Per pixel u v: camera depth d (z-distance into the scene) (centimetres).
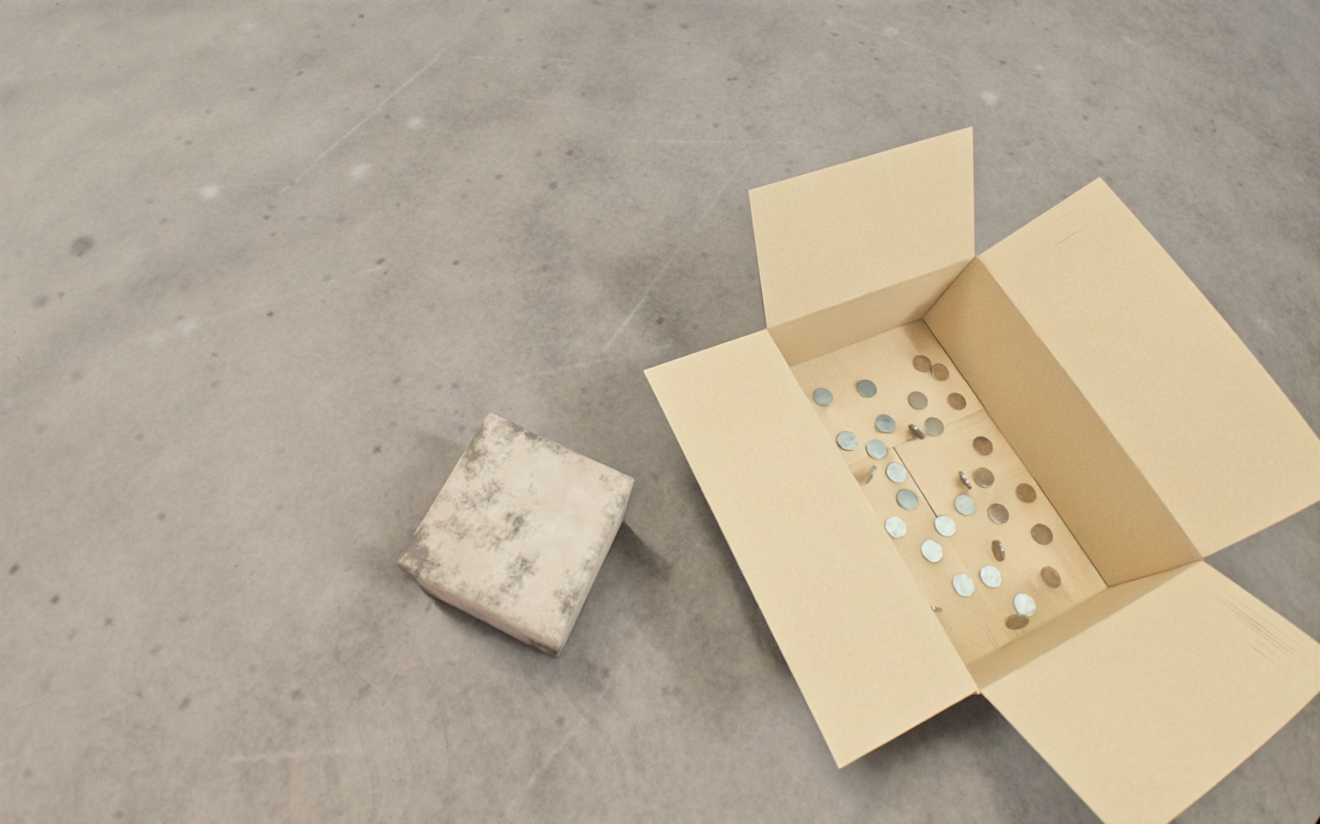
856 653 46.3
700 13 93.2
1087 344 58.0
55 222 69.1
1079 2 103.4
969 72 92.9
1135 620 48.9
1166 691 44.3
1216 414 52.8
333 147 76.7
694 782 52.1
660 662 55.7
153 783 48.6
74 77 78.2
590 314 70.0
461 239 72.7
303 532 57.7
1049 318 59.8
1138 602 50.0
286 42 83.6
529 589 46.7
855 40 93.7
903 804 52.6
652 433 64.7
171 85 78.8
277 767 49.9
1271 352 76.2
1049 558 62.4
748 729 54.0
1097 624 49.1
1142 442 55.1
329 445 61.3
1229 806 54.2
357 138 77.6
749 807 51.6
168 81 79.1
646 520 60.8
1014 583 61.0
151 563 55.4
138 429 60.3
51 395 60.9
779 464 52.1
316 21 85.7
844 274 59.1
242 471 59.5
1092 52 97.9
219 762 49.7
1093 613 53.3
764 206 54.2
